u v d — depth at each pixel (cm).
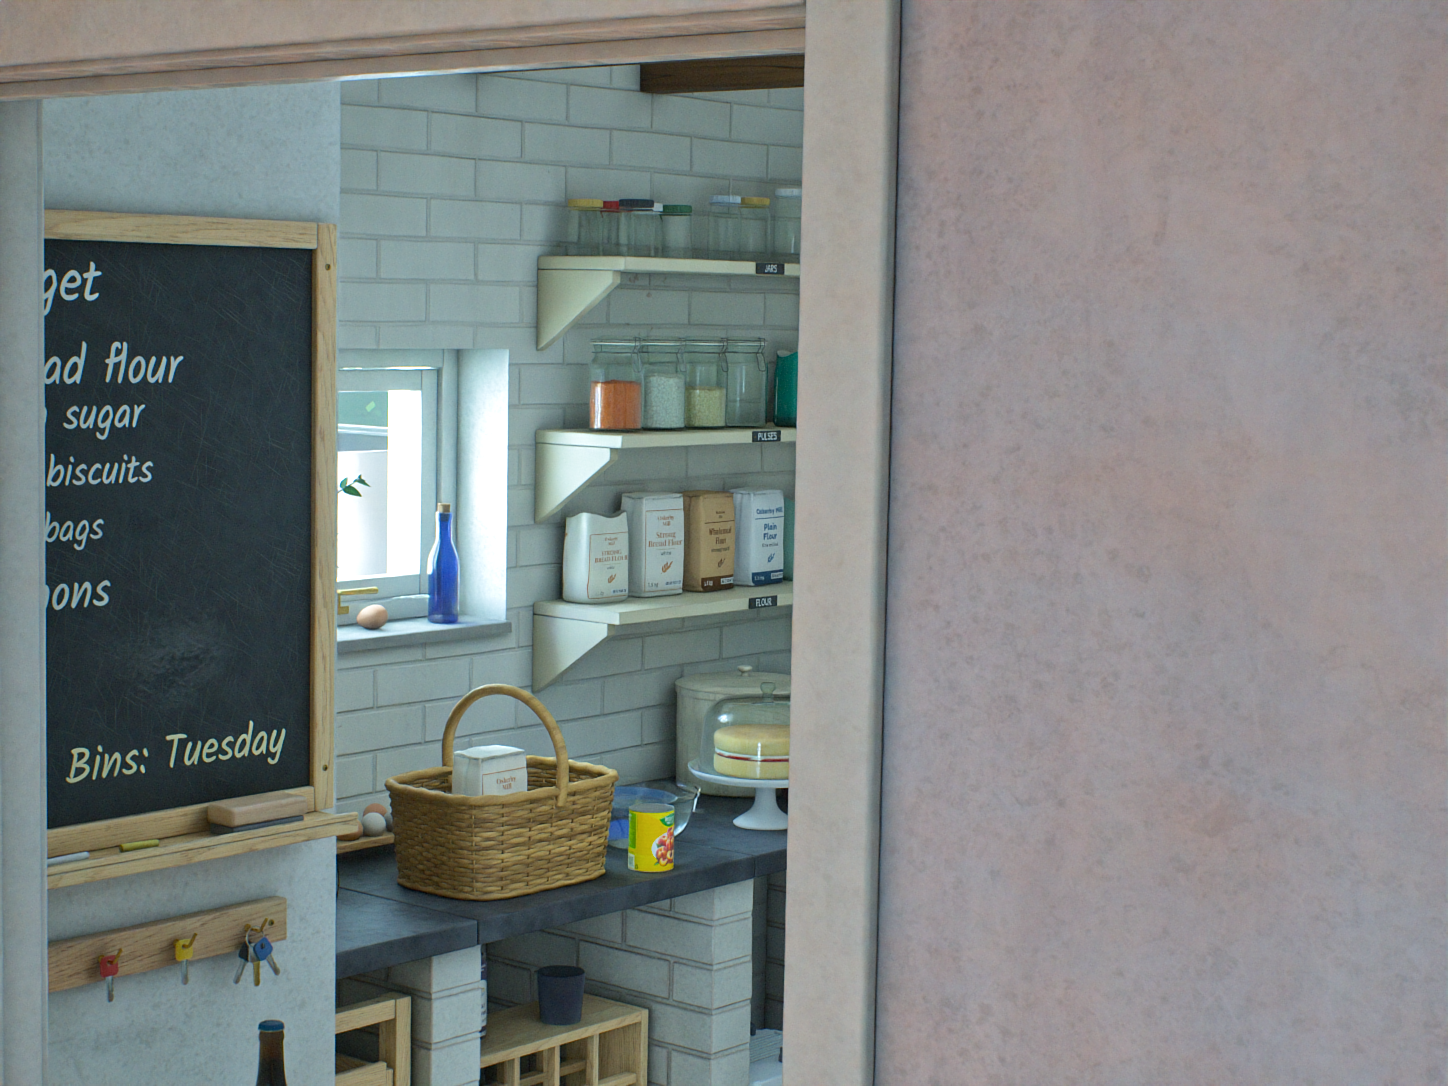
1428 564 131.6
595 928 460.7
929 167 150.1
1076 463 144.8
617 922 457.1
